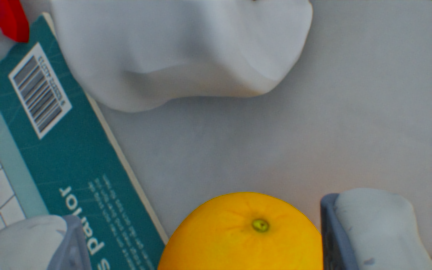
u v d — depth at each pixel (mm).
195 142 308
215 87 240
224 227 233
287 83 281
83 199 343
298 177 280
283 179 284
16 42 371
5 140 374
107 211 334
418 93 251
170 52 232
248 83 230
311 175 276
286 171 283
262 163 289
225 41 216
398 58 254
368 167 263
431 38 247
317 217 276
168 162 317
